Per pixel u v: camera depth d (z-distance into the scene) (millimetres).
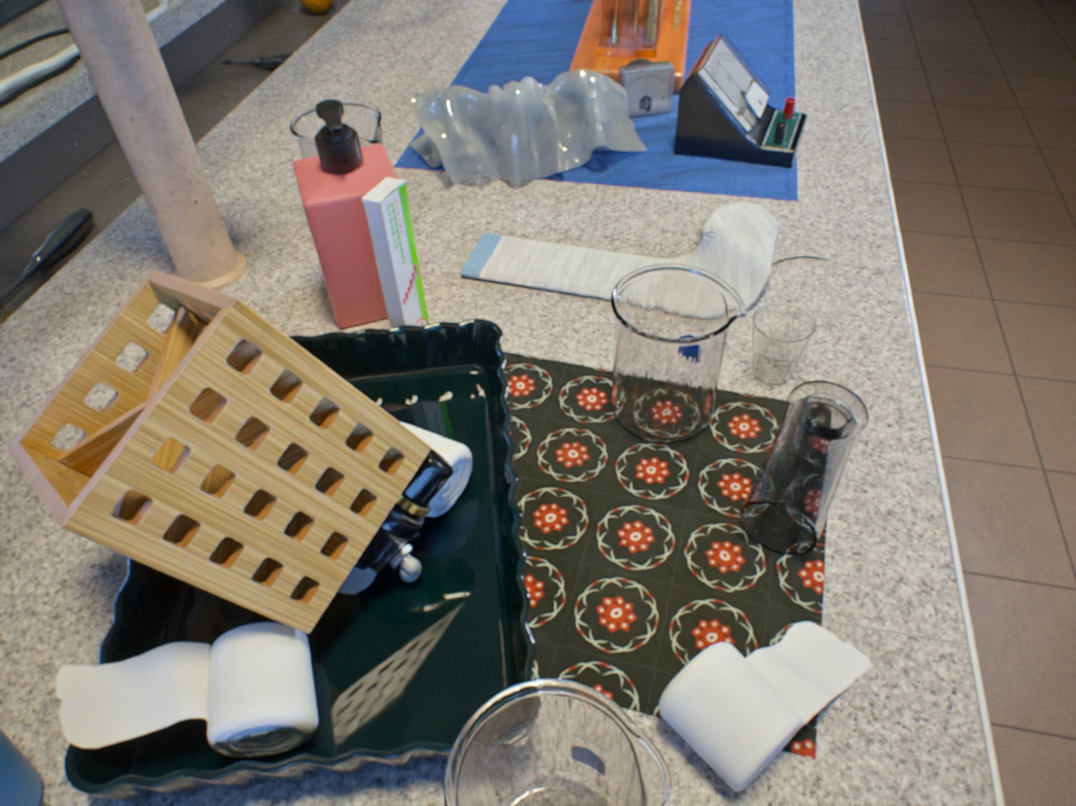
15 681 463
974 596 1459
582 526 529
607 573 503
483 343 619
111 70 585
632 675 454
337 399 407
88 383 431
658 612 482
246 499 386
